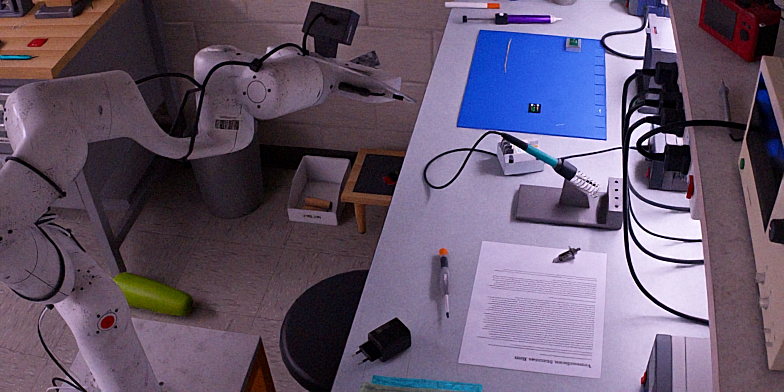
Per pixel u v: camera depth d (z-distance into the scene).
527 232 1.396
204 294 2.569
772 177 0.713
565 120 1.629
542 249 1.361
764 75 0.764
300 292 2.554
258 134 2.741
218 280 2.613
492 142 1.592
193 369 1.380
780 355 0.639
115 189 2.717
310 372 1.523
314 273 2.613
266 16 2.612
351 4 2.519
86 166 2.318
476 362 1.193
